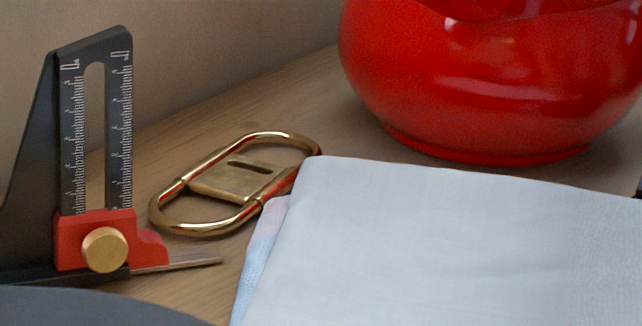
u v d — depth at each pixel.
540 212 0.561
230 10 0.716
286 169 0.631
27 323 0.382
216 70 0.722
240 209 0.596
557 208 0.563
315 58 0.758
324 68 0.746
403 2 0.625
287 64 0.752
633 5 0.625
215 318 0.536
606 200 0.569
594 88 0.615
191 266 0.569
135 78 0.677
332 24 0.785
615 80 0.619
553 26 0.606
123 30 0.525
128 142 0.541
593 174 0.643
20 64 0.618
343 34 0.659
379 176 0.579
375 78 0.638
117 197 0.548
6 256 0.550
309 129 0.681
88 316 0.385
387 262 0.533
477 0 0.590
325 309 0.502
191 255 0.570
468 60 0.610
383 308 0.507
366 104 0.658
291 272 0.513
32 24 0.617
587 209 0.564
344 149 0.663
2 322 0.382
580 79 0.611
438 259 0.537
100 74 0.658
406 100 0.629
